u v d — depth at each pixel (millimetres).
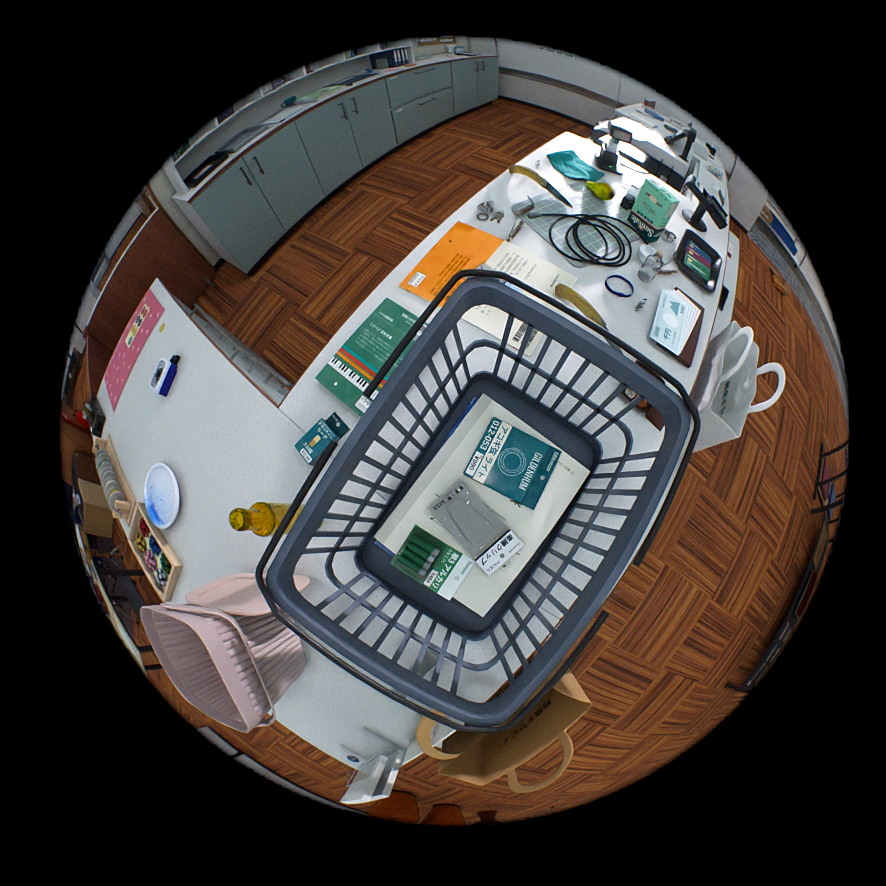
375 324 654
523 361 523
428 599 566
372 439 415
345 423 639
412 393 645
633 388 415
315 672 540
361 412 619
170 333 716
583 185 750
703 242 694
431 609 562
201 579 582
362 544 571
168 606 298
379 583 551
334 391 630
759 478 1422
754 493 1408
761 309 1641
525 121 2079
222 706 304
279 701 519
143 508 598
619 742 1137
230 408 657
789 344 1583
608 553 376
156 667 871
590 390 480
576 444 610
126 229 2351
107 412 688
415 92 1471
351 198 1886
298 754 1167
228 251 1450
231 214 1280
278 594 351
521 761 429
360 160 1756
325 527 602
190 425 655
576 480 576
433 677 369
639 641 1304
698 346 645
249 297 1759
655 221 626
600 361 415
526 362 521
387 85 1247
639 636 1310
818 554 1000
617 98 1429
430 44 1067
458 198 1837
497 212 725
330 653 328
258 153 1087
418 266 700
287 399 654
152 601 1390
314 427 617
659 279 682
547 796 1017
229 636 336
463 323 669
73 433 1184
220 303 1771
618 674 1271
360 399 624
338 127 1361
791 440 1445
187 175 958
